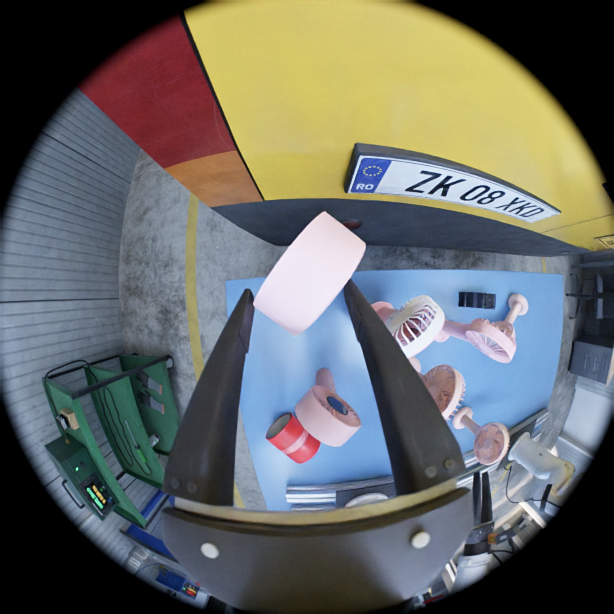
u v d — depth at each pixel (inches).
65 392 15.28
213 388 3.40
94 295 37.65
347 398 17.63
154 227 46.99
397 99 5.02
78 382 28.25
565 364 46.41
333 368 17.54
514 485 49.49
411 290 17.18
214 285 47.34
